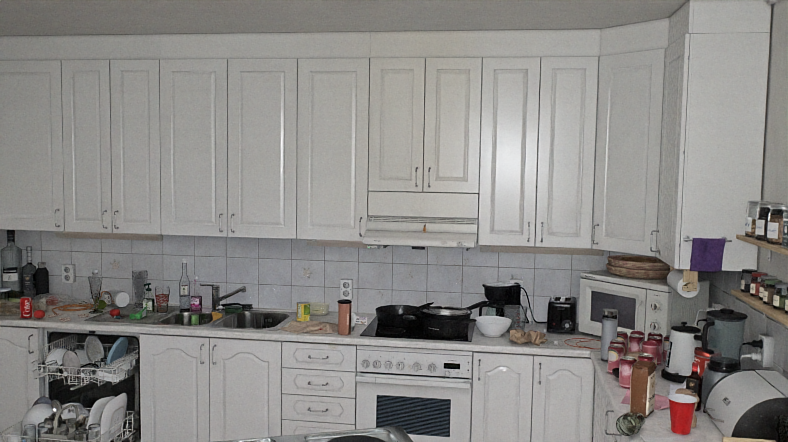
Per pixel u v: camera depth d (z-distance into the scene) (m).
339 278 4.452
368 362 3.837
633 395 2.692
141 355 4.041
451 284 4.349
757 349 3.093
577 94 3.835
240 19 3.702
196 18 3.693
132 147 4.242
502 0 3.176
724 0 3.068
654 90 3.550
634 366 2.694
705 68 3.100
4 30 4.136
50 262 4.742
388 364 3.803
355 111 4.028
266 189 4.136
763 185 3.100
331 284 4.463
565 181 3.879
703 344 2.796
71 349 4.365
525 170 3.906
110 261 4.677
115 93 4.232
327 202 4.088
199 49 4.146
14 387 4.178
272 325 4.421
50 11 3.571
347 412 3.882
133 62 4.200
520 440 3.751
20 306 4.142
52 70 4.281
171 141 4.202
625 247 3.715
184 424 4.033
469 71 3.915
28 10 3.555
